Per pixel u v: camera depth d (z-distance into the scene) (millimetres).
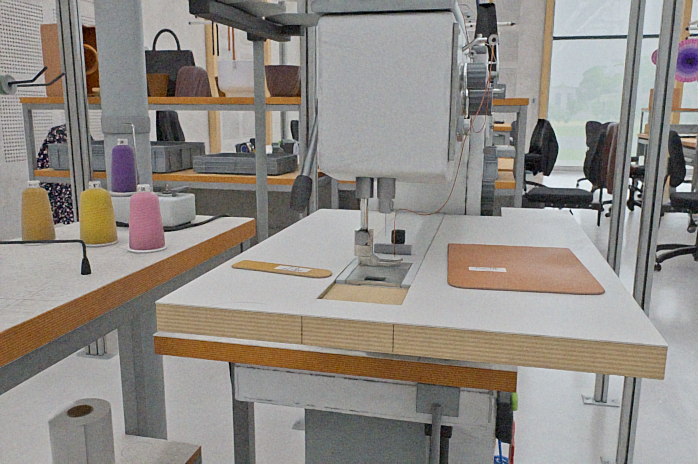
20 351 688
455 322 432
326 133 549
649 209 1628
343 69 534
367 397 878
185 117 6461
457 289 512
